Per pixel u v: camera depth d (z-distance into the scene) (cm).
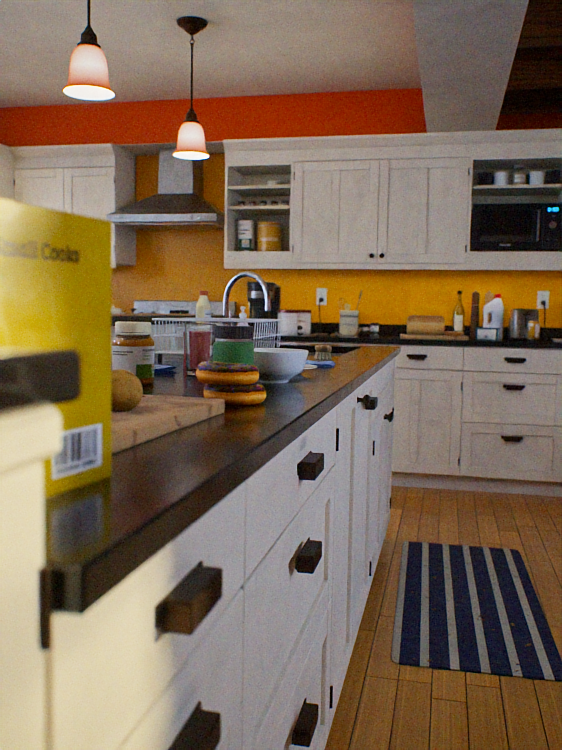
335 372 191.7
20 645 42.7
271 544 105.5
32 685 44.1
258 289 464.1
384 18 352.5
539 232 450.7
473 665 227.0
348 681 217.0
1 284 55.2
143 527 54.1
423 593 284.4
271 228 494.2
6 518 40.9
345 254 476.3
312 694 152.5
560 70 375.8
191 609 63.7
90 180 512.0
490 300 475.7
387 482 338.3
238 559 88.4
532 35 321.1
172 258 538.9
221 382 119.8
